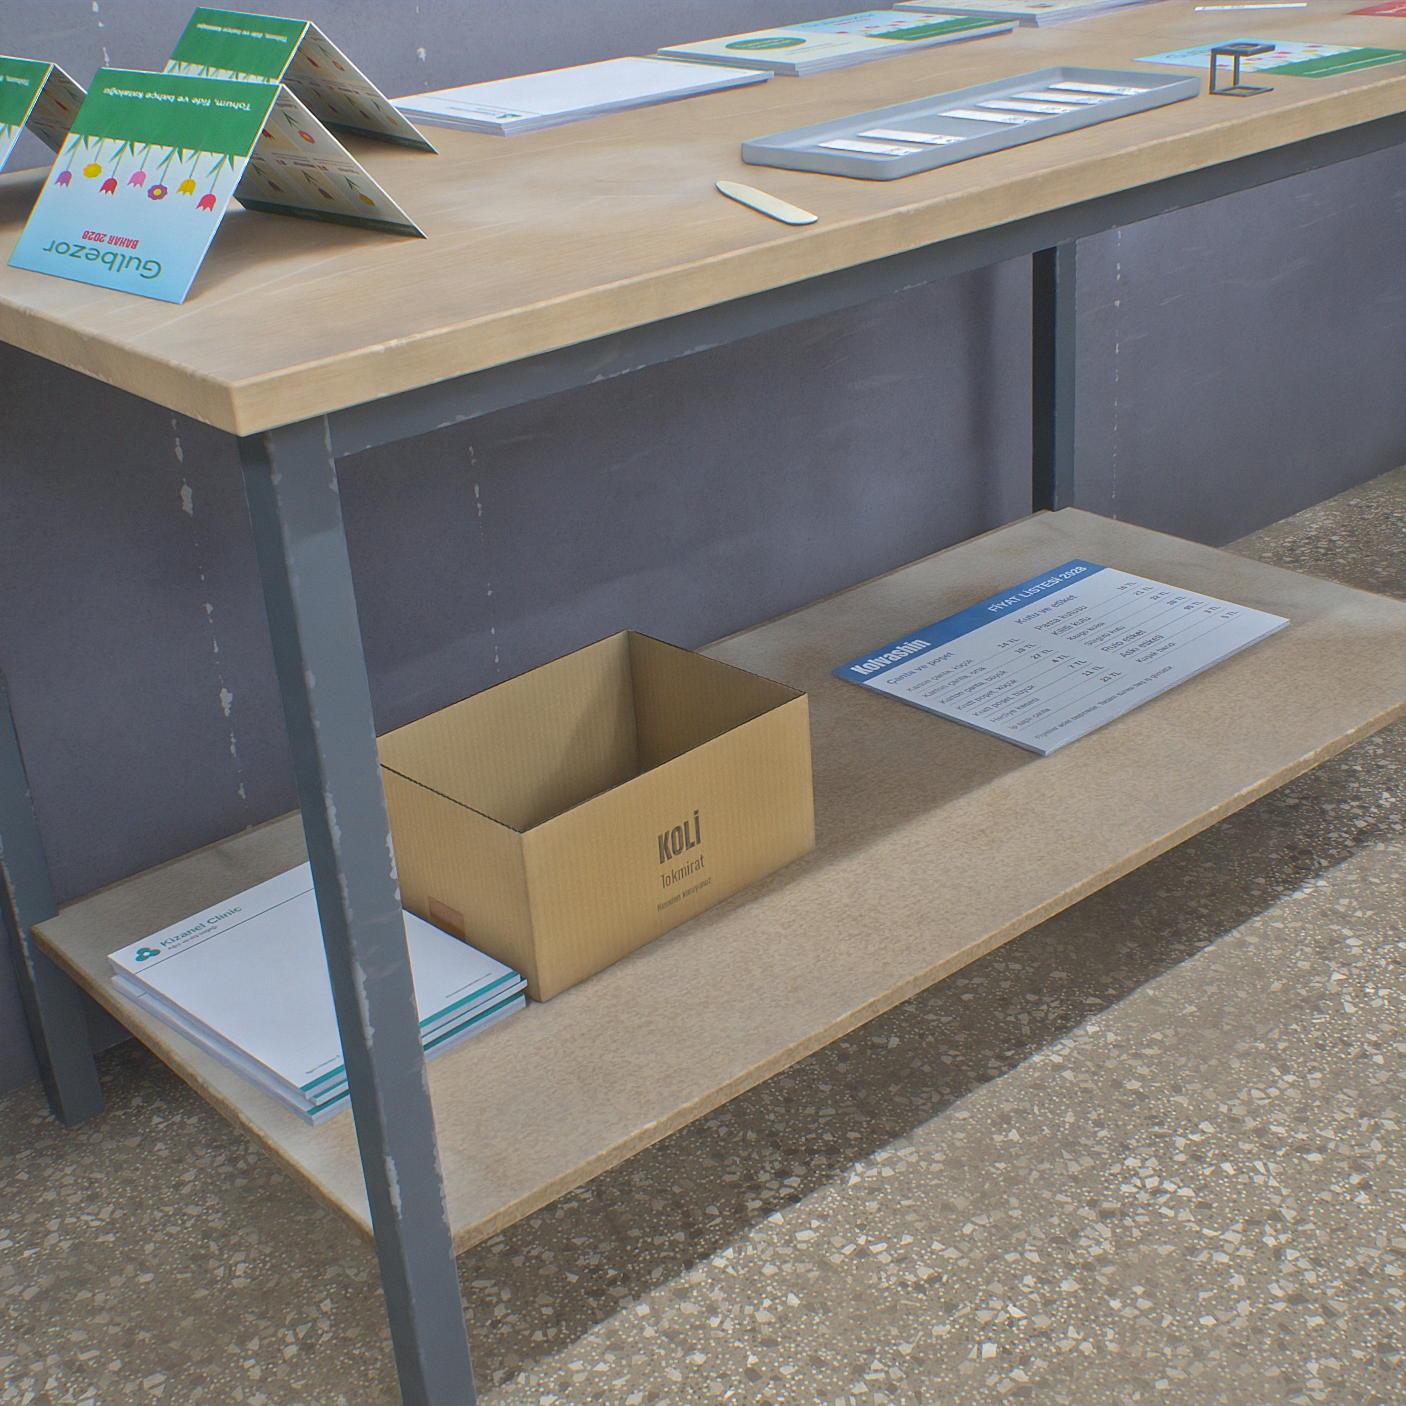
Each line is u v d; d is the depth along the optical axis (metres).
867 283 1.392
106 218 1.311
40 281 1.316
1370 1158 1.760
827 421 2.447
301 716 1.203
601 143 1.634
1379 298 3.136
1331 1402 1.512
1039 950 2.092
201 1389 1.605
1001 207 1.398
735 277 1.262
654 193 1.437
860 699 2.152
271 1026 1.617
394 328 1.143
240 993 1.664
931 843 1.865
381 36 1.921
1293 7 2.067
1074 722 2.056
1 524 1.819
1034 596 2.357
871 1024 1.994
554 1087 1.564
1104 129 1.538
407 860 1.749
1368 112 1.642
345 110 1.697
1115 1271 1.655
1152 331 2.799
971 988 2.038
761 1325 1.627
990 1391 1.545
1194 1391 1.531
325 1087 1.546
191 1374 1.621
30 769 1.906
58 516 1.851
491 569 2.186
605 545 2.279
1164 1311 1.610
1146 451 2.869
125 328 1.187
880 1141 1.828
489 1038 1.630
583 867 1.659
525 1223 1.760
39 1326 1.684
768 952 1.717
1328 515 3.144
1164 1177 1.756
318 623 1.174
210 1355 1.639
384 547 2.089
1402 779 2.367
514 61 2.022
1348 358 3.129
